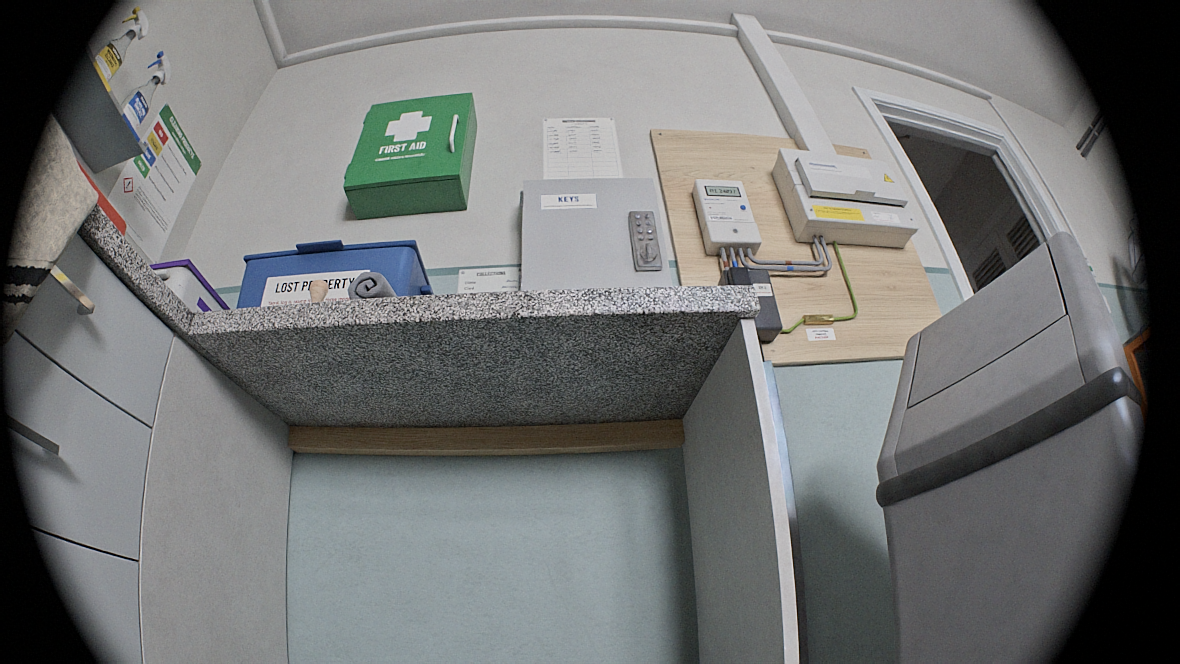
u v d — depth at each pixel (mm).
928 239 1285
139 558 444
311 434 958
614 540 927
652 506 957
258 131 1474
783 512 535
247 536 738
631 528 937
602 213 1157
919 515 463
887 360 1100
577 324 643
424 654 814
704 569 812
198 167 1255
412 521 933
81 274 382
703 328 667
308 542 899
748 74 1602
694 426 898
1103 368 269
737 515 658
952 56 1705
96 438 402
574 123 1429
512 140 1395
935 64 1779
